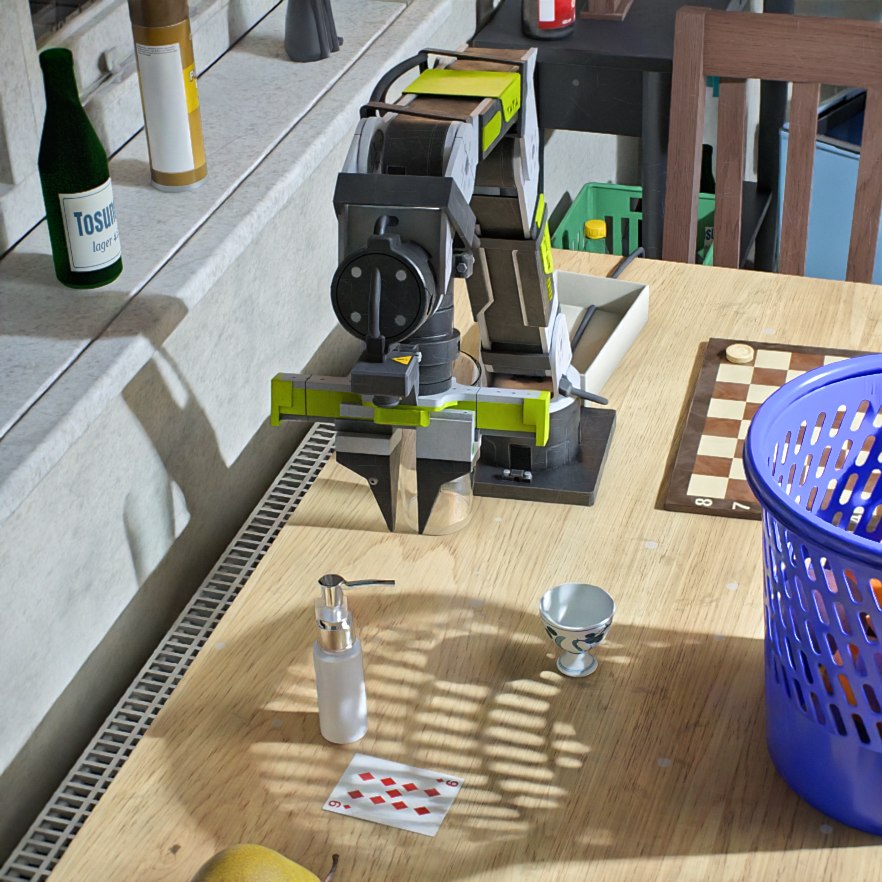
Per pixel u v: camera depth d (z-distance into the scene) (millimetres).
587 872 1344
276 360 2047
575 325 1986
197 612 1830
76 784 1631
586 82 2533
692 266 2089
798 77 2293
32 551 1590
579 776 1426
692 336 1963
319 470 2021
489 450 1751
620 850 1361
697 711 1481
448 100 1325
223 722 1493
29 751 1634
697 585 1614
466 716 1487
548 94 2559
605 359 1876
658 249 2615
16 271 1745
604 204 3116
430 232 1204
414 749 1458
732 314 1997
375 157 1242
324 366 2188
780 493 1262
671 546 1662
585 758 1442
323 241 2131
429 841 1376
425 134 1218
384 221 1183
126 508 1748
